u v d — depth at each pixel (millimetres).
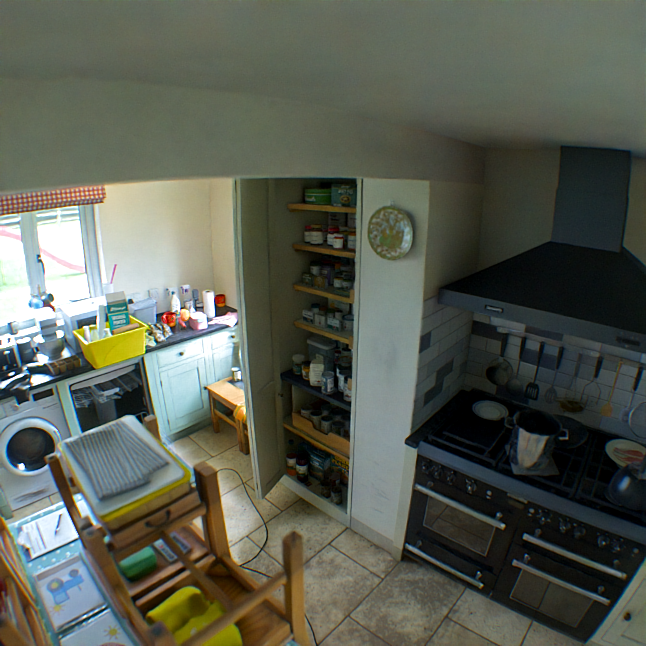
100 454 1123
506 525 1578
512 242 1919
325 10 387
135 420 1342
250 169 893
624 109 684
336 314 2455
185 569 1191
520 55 486
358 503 2244
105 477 1022
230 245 3506
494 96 765
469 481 1655
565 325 1378
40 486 2298
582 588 1310
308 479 2694
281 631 982
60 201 2502
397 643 1602
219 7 365
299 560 949
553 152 1673
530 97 730
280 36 470
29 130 527
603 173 1343
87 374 2441
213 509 1182
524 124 1071
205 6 359
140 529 998
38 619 912
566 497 1397
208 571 1217
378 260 1768
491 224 1971
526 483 1502
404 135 1325
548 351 1904
